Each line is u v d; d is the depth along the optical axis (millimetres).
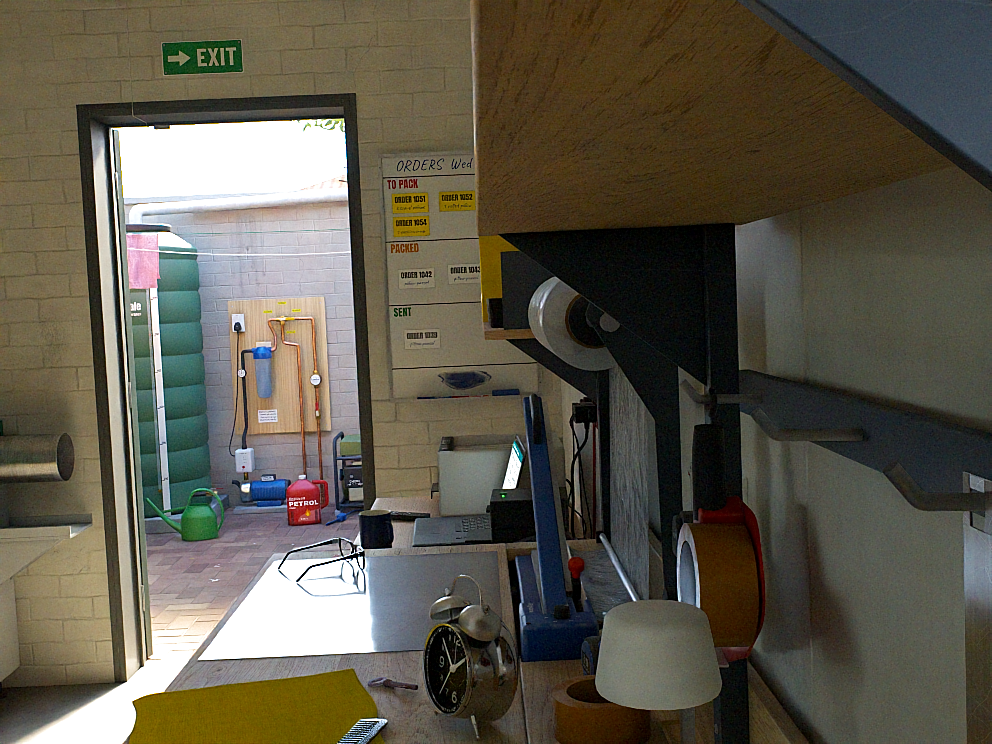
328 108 3955
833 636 929
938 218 682
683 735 779
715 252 1066
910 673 761
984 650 469
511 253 2235
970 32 168
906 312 740
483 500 3078
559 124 400
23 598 4036
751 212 924
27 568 4029
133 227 6814
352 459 7055
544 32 258
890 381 774
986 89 168
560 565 1622
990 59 168
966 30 168
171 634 4634
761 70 315
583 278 1078
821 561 953
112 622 4041
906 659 767
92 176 3936
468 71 3932
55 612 4040
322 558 2104
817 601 970
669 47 280
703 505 950
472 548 2133
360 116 3938
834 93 359
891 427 647
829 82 339
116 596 4035
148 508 6773
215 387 7505
